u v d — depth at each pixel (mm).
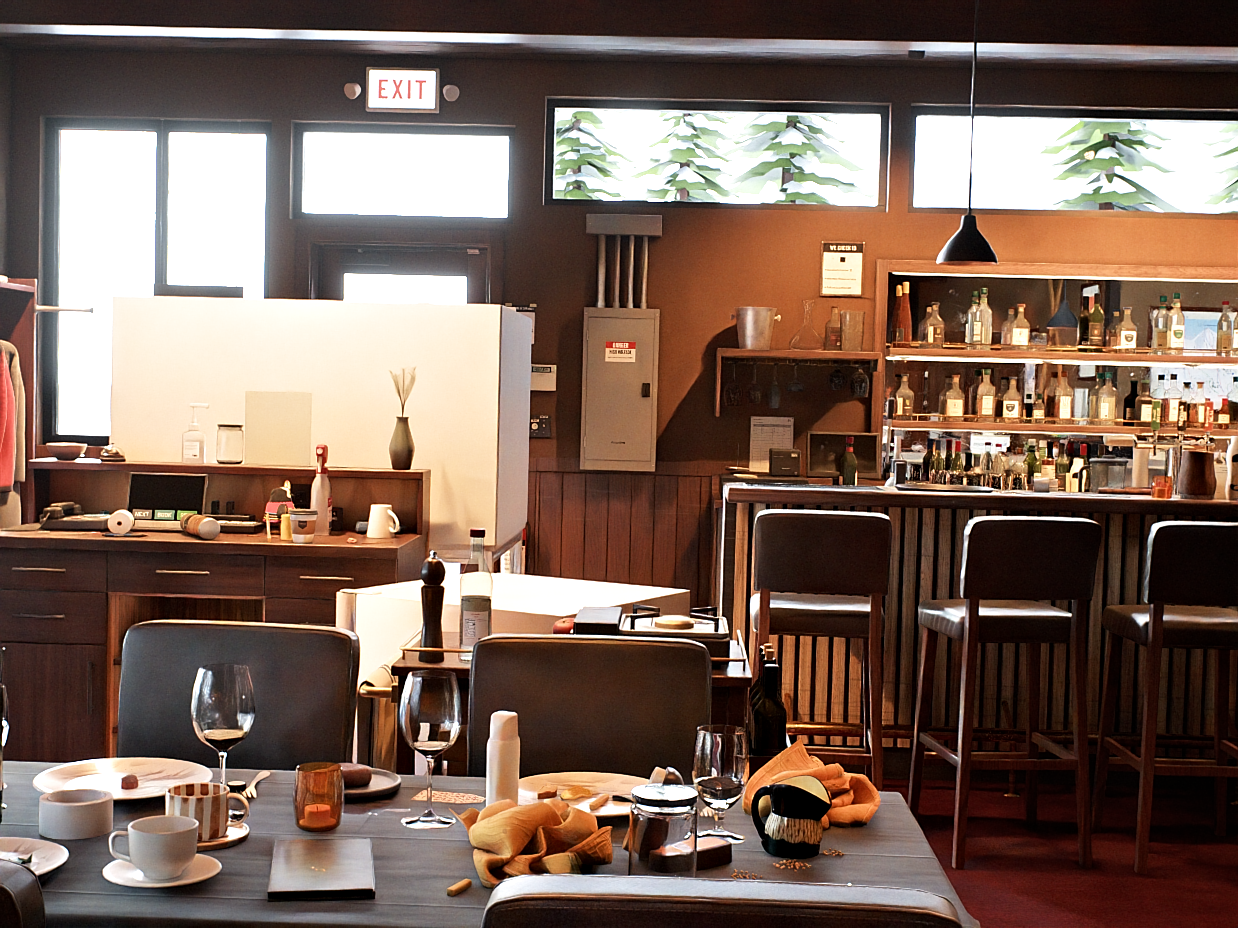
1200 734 6021
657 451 8371
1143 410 8115
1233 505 5607
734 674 3494
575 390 8373
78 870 2151
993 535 4864
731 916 1507
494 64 8316
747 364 8335
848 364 8316
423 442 5524
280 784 2641
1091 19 6356
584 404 8272
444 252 8542
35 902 1574
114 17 6495
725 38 6416
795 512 4902
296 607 4931
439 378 5512
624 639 3083
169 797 2282
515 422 6013
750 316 8054
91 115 8403
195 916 1977
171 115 8388
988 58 7996
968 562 4888
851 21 6390
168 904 2020
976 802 5732
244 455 5553
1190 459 5785
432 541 5537
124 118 8454
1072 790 5950
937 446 8164
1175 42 6348
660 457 8371
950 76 8235
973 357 8104
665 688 3060
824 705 6046
